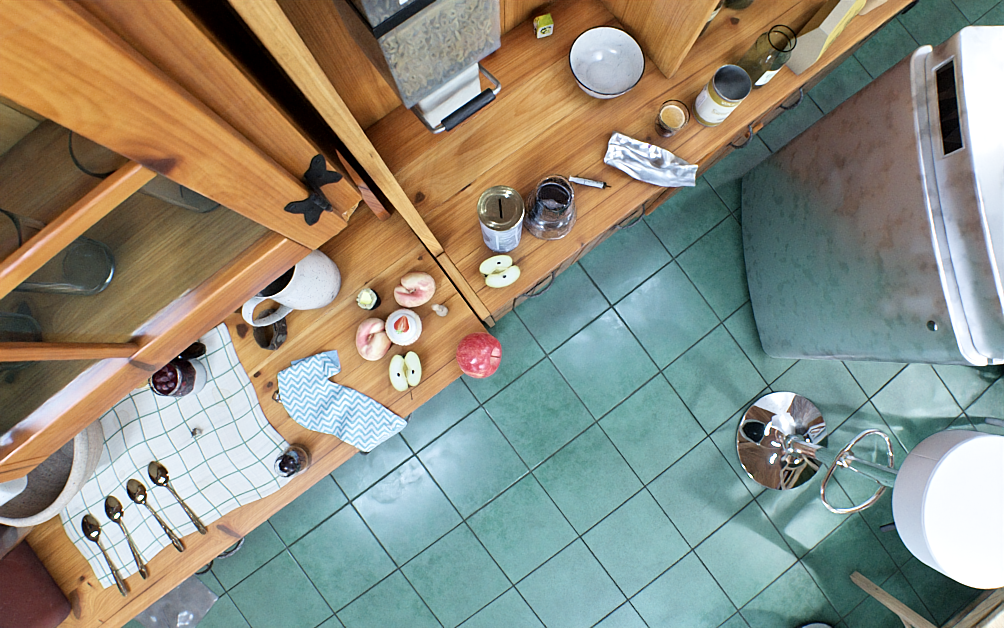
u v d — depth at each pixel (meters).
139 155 0.241
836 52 0.965
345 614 1.721
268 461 0.890
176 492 0.884
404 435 1.779
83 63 0.182
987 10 1.940
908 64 0.996
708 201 1.857
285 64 0.306
